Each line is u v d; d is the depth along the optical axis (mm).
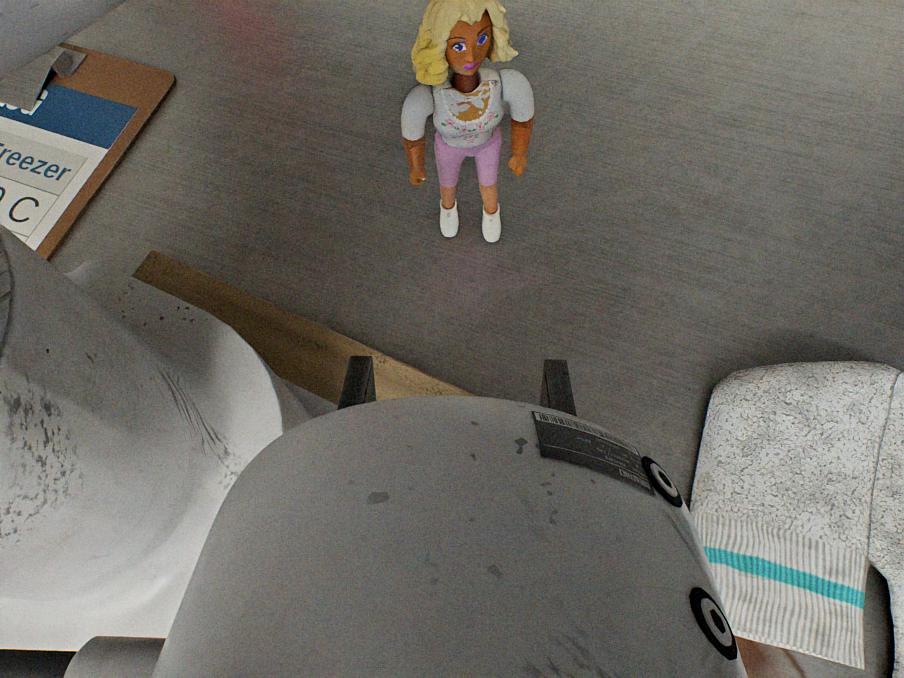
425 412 91
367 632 64
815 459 258
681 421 287
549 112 364
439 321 316
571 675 61
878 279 307
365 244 337
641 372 297
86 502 150
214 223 350
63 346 135
